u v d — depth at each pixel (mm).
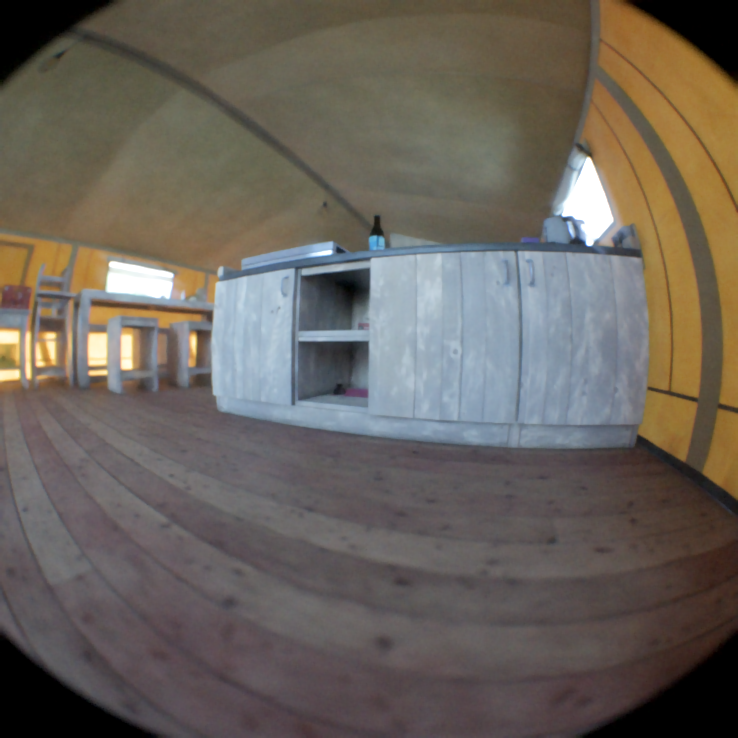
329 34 680
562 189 1473
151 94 1001
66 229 1954
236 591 306
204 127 1682
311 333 1366
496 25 404
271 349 1416
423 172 2312
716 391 434
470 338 1081
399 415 1189
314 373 1546
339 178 2949
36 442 629
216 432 1201
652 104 293
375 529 543
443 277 1109
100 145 1223
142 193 2167
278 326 1397
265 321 1428
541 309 977
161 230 2946
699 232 427
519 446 1043
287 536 500
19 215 1214
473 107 1185
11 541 149
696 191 361
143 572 282
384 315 1202
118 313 3064
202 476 735
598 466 755
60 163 1081
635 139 536
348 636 236
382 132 1768
